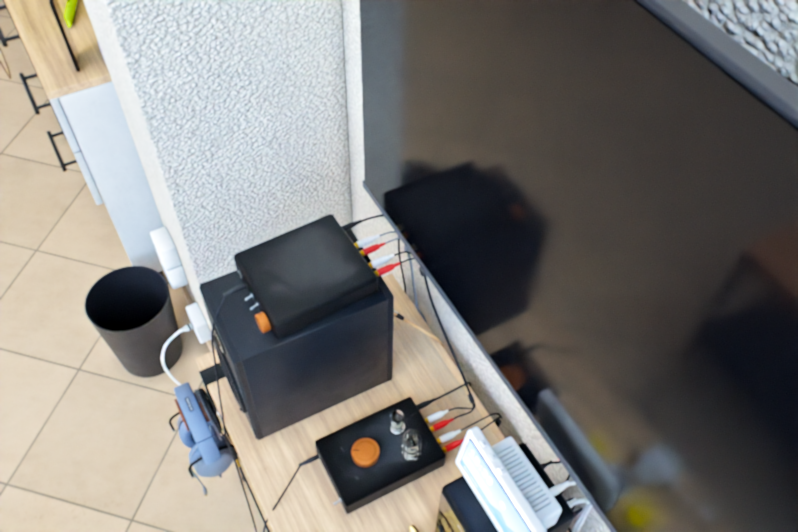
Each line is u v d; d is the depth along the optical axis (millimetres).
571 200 661
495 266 849
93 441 1835
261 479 1242
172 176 1354
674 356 616
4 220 2242
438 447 1234
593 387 756
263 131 1384
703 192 515
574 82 594
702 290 555
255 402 1184
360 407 1322
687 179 524
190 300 1994
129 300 1930
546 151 666
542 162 679
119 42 1125
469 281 931
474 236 868
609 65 550
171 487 1770
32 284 2107
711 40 471
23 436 1840
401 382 1353
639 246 601
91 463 1802
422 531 1196
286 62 1300
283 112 1376
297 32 1268
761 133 454
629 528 807
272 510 1211
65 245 2191
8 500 1747
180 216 1432
